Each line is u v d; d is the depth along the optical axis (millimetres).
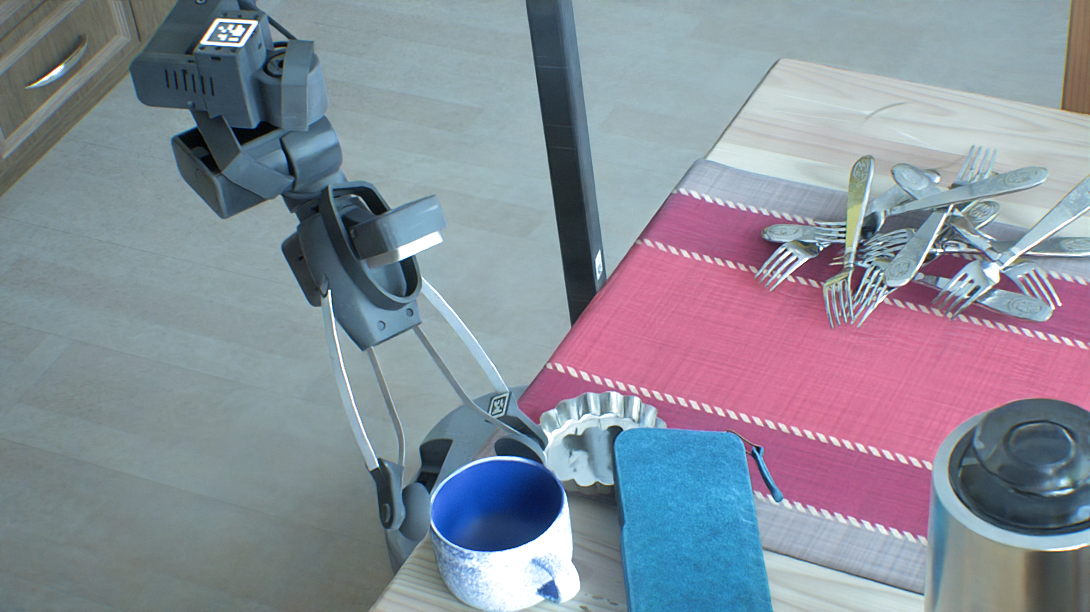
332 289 1547
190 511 2756
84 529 2752
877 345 1728
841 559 1562
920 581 1540
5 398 2955
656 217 1875
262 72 1505
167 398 2920
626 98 3324
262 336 2995
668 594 1505
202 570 2677
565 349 1758
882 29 3390
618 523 1614
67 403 2934
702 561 1531
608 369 1739
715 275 1812
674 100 3308
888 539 1572
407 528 1525
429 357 2927
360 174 3250
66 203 3272
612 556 1590
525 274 3036
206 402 2906
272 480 2782
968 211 1821
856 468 1629
